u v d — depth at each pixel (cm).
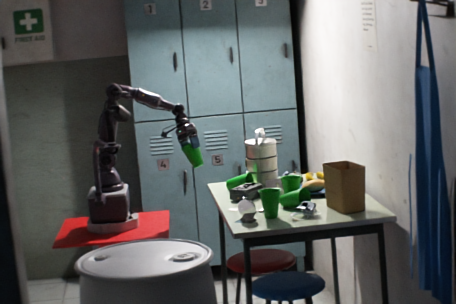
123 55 513.6
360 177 329.1
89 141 519.5
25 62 507.5
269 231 316.1
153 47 475.6
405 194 316.0
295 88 518.1
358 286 402.6
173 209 491.6
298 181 350.5
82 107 515.8
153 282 279.1
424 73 264.0
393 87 318.5
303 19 473.5
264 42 482.1
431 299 295.0
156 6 472.2
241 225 325.2
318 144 466.1
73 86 513.1
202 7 475.0
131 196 527.9
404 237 321.8
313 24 448.7
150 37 474.6
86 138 519.0
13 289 181.2
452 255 246.4
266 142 385.4
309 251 521.7
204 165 489.6
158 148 484.9
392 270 342.0
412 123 299.9
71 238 384.6
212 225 495.7
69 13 505.9
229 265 380.6
